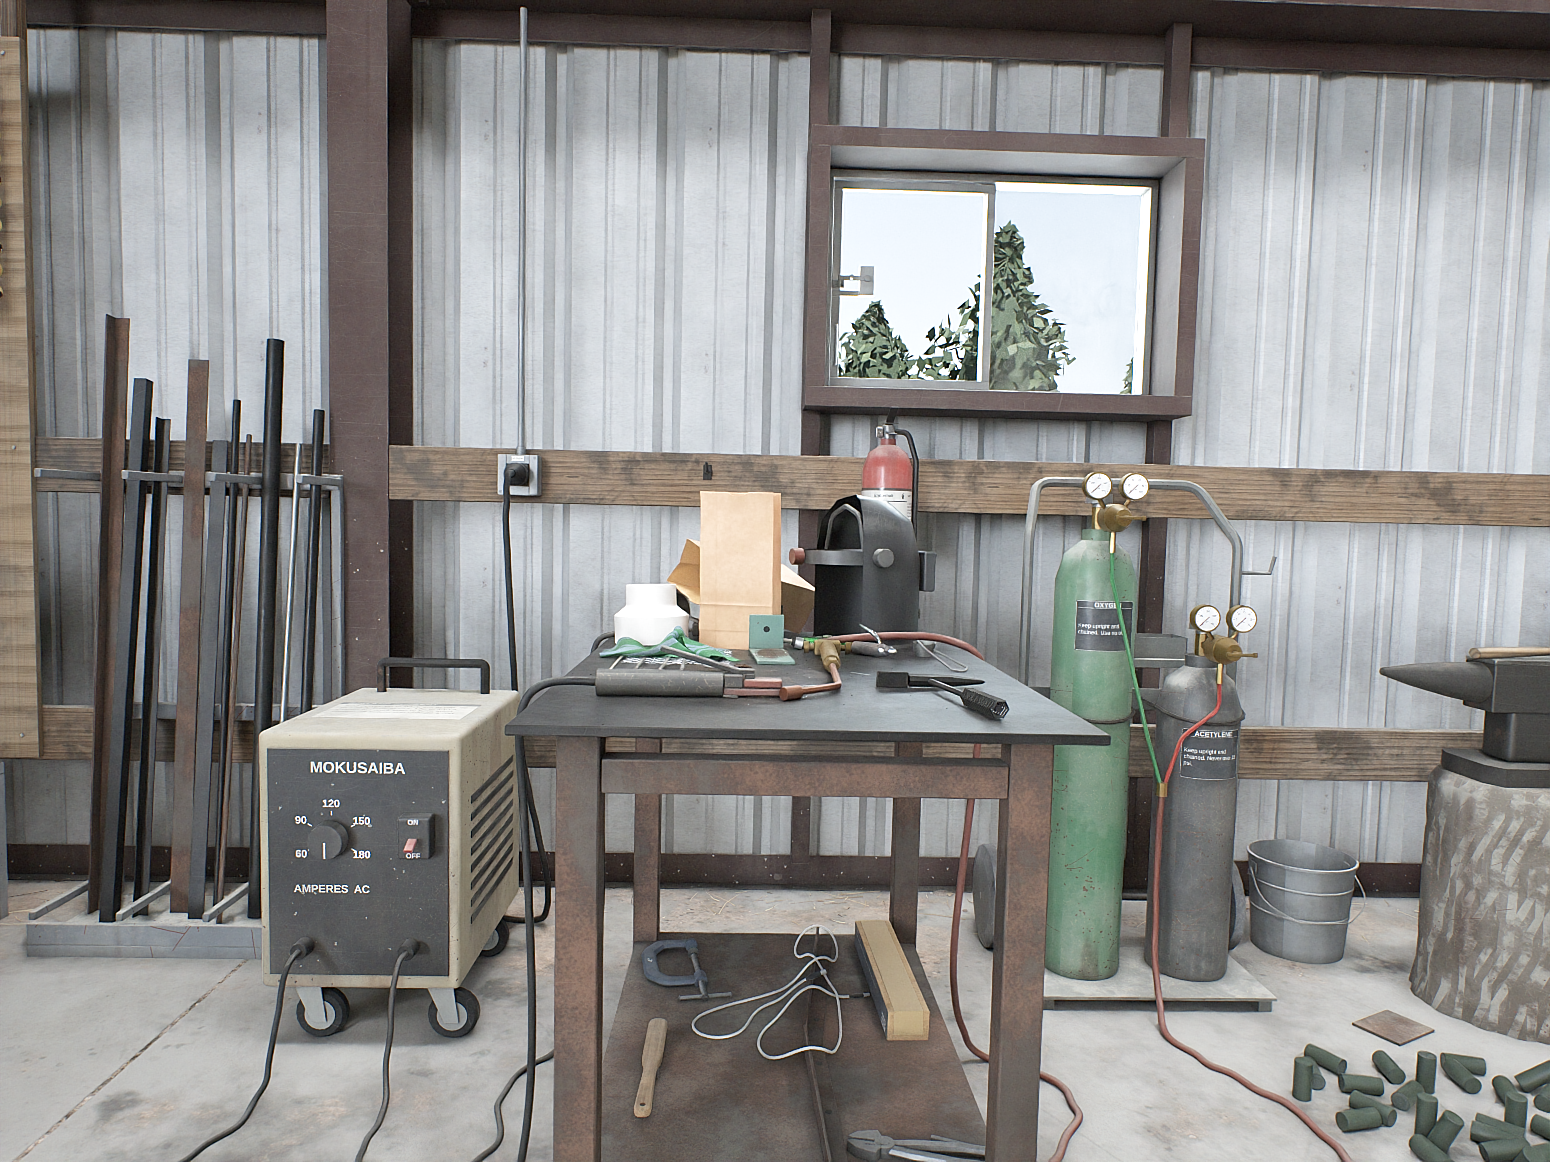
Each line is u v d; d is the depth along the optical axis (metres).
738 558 1.767
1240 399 2.869
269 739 1.913
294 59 2.734
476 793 2.047
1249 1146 1.726
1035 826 1.169
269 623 2.540
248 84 2.736
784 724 1.127
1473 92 2.826
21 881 2.811
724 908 2.736
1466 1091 1.912
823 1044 1.638
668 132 2.806
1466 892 2.188
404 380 2.793
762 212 2.797
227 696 2.547
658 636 1.766
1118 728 2.232
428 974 1.949
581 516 2.842
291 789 1.917
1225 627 2.914
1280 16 2.669
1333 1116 1.820
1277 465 2.885
